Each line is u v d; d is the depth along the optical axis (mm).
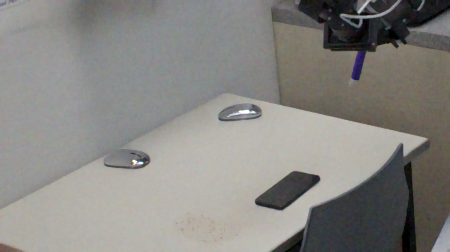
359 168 2470
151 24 2701
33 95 2459
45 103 2489
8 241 2297
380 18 2325
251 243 2208
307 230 2223
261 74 3063
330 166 2490
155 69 2738
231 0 2913
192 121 2779
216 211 2340
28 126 2464
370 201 2340
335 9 2091
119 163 2562
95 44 2573
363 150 2551
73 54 2527
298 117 2750
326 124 2699
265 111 2801
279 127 2705
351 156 2528
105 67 2609
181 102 2831
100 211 2383
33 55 2440
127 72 2667
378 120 2954
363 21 2225
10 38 2386
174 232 2273
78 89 2557
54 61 2488
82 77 2560
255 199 2355
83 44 2545
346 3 2083
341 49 2240
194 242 2230
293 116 2758
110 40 2607
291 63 3068
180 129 2740
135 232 2287
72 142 2570
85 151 2606
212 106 2857
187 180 2483
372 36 2214
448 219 2211
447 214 2929
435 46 2757
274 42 3078
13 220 2378
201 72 2870
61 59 2503
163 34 2739
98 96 2608
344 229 2297
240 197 2389
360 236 2356
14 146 2444
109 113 2644
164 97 2780
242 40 2975
